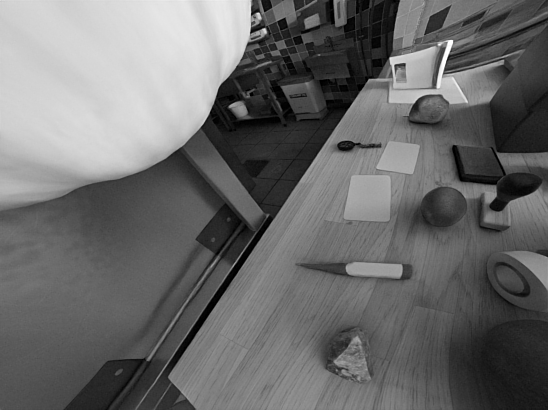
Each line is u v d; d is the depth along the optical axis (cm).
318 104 221.6
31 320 13.4
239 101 269.2
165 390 21.9
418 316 17.8
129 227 19.5
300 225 30.8
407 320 18.0
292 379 17.3
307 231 29.7
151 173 20.3
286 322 22.1
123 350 19.8
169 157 21.6
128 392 20.3
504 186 17.0
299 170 181.2
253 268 28.4
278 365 18.8
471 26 96.1
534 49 28.3
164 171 21.5
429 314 17.5
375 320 19.2
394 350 16.4
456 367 14.0
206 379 19.3
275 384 17.4
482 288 16.9
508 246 18.4
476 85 43.6
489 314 15.4
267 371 18.6
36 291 13.2
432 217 21.2
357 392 14.9
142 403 19.6
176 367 21.1
